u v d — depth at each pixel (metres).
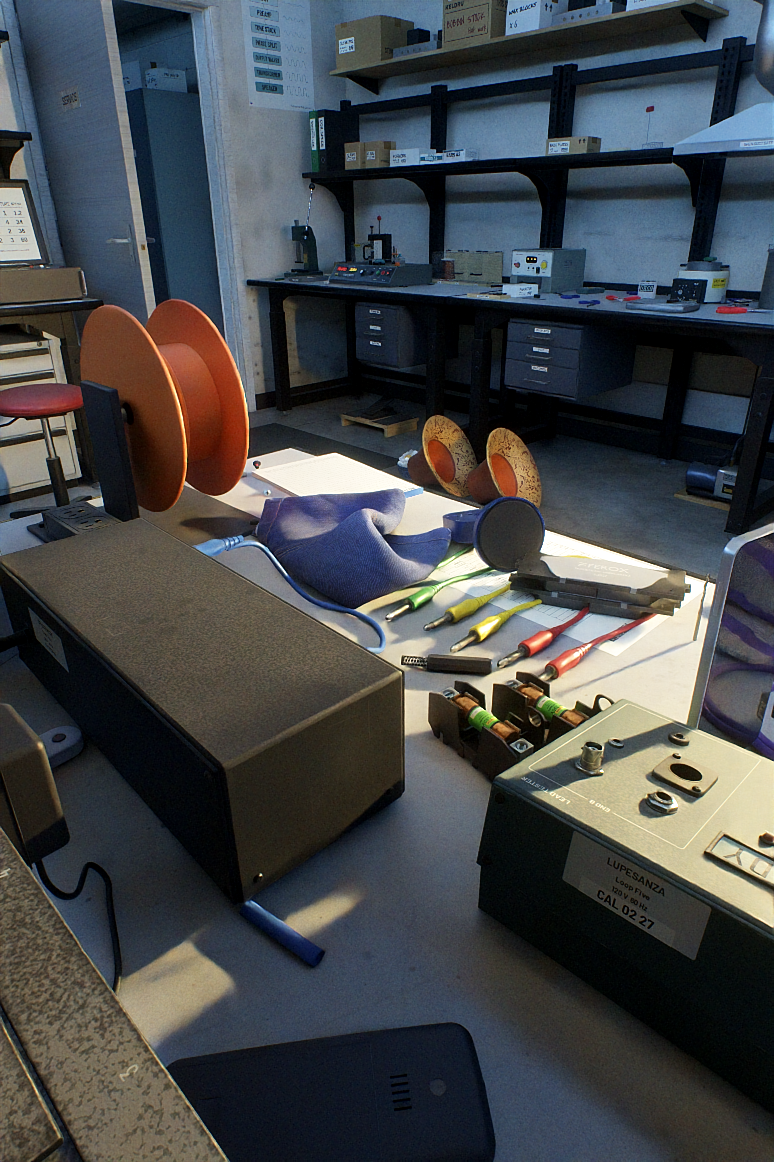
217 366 0.766
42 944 0.210
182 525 0.840
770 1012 0.274
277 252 4.389
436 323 3.398
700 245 3.159
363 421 4.122
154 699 0.379
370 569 0.668
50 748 0.481
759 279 3.120
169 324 0.808
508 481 3.103
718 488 3.026
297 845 0.386
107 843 0.422
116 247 3.023
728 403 3.356
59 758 0.480
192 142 5.350
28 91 3.243
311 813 0.386
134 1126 0.168
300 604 0.680
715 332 2.535
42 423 2.691
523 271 3.352
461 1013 0.330
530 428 3.769
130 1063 0.180
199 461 0.859
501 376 3.942
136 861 0.410
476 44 3.370
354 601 0.659
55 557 0.538
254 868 0.369
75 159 3.095
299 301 4.609
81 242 3.323
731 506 2.680
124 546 0.555
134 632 0.440
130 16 5.616
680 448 3.607
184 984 0.344
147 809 0.446
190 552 0.544
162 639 0.432
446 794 0.455
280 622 0.449
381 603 0.680
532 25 3.201
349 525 0.699
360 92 4.298
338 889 0.392
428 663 0.574
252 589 0.489
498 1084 0.303
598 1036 0.321
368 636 0.627
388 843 0.420
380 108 4.075
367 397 4.941
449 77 3.854
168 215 5.393
